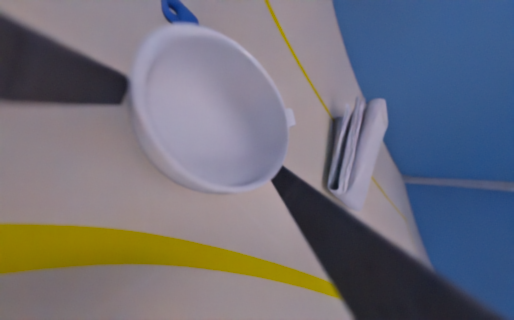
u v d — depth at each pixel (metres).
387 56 0.450
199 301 0.093
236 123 0.119
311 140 0.231
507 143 0.596
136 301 0.077
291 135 0.193
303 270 0.164
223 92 0.104
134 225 0.078
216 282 0.101
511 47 0.412
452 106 0.524
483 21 0.386
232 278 0.108
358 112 0.282
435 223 0.785
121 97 0.054
